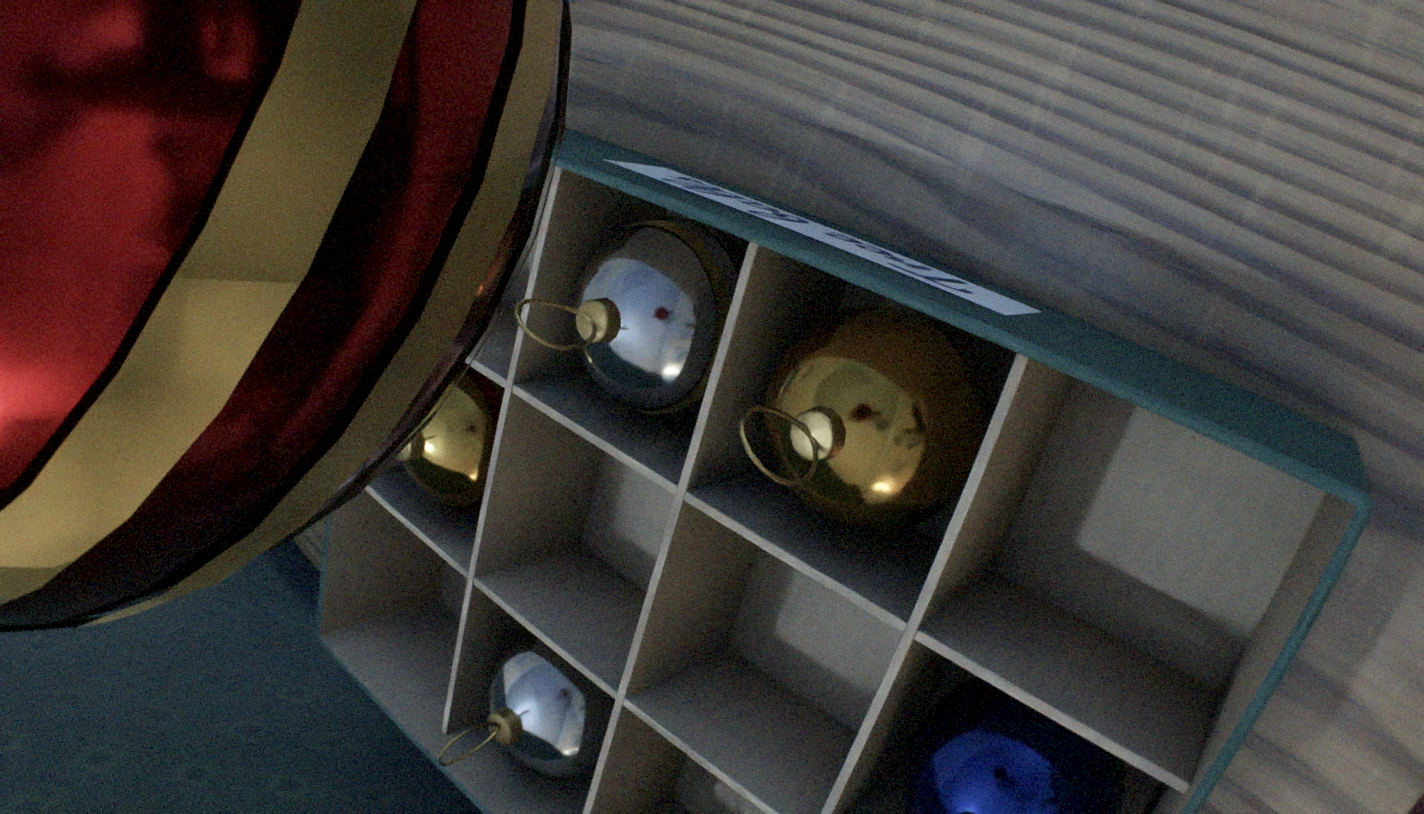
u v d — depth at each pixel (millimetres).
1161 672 220
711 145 303
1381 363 191
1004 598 239
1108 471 232
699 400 265
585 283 261
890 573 236
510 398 289
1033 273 244
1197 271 217
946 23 250
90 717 356
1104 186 229
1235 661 214
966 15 246
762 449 275
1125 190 226
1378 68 184
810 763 266
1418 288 184
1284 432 172
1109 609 235
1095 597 237
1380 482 193
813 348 224
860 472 213
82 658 385
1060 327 211
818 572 227
